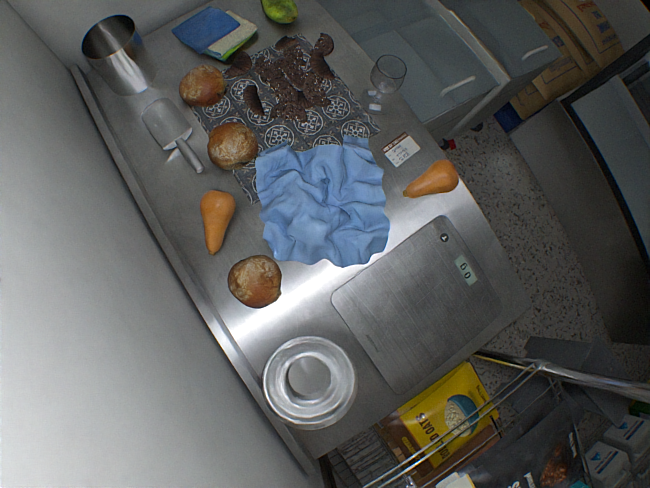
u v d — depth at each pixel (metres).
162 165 0.783
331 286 0.776
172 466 0.288
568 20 1.190
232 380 0.667
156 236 0.718
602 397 1.126
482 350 0.858
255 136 0.754
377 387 0.769
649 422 1.196
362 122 0.787
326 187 0.742
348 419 0.767
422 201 0.782
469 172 1.657
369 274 0.737
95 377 0.263
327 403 0.740
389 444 1.150
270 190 0.747
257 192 0.781
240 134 0.725
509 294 0.777
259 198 0.758
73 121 0.580
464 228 0.781
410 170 0.785
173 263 0.716
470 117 1.259
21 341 0.199
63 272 0.302
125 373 0.314
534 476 0.509
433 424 0.875
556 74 1.247
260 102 0.776
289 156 0.744
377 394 0.769
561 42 1.213
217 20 0.766
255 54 0.792
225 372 0.655
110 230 0.494
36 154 0.358
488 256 0.779
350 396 0.696
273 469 0.548
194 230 0.779
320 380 0.767
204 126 0.786
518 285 0.777
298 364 0.768
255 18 0.797
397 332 0.733
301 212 0.702
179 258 0.718
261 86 0.788
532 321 1.635
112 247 0.466
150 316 0.464
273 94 0.788
